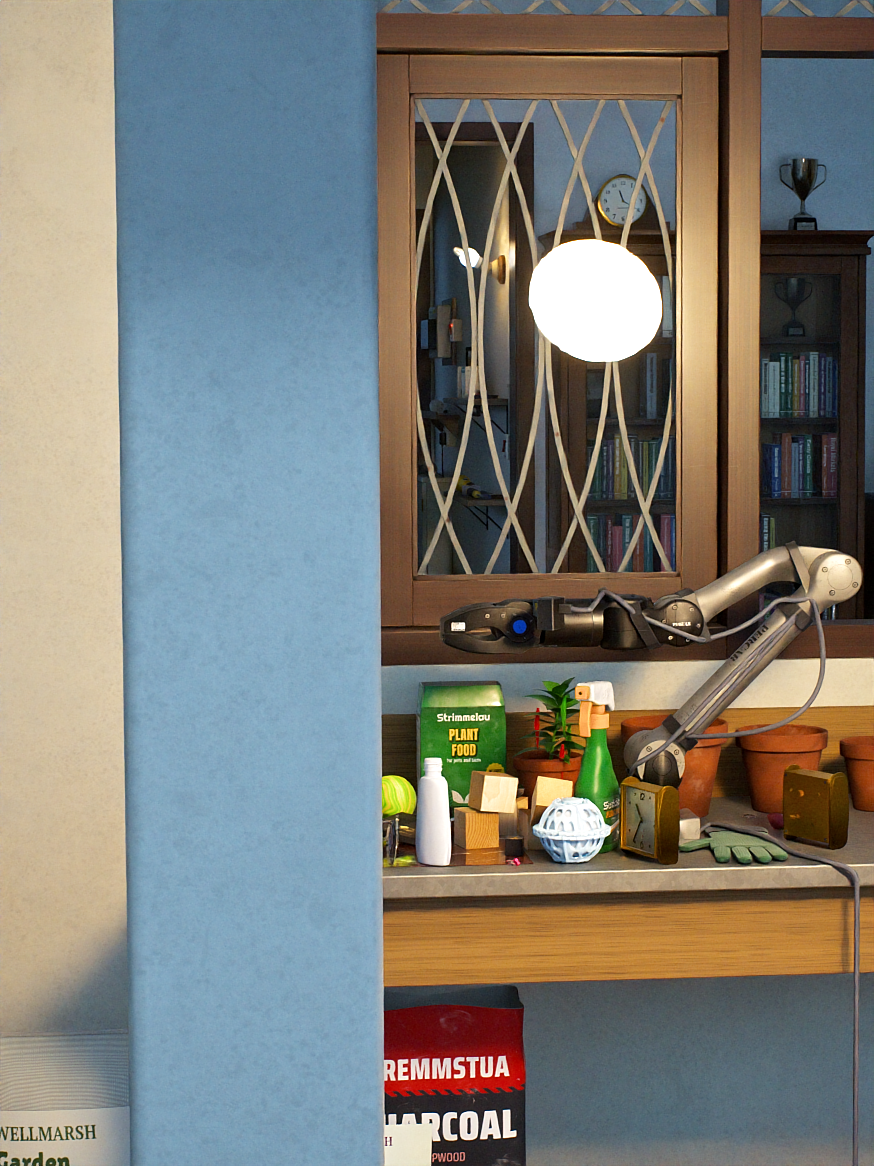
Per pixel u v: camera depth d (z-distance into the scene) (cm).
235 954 162.3
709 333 391.9
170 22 157.6
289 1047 163.1
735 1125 394.8
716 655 390.5
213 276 159.0
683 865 333.3
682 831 352.2
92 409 376.5
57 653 378.6
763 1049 394.3
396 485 388.7
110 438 377.1
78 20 372.1
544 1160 392.1
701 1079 393.7
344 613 161.4
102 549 378.2
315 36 158.5
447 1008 352.3
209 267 158.9
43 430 376.0
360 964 163.2
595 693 339.7
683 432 392.6
